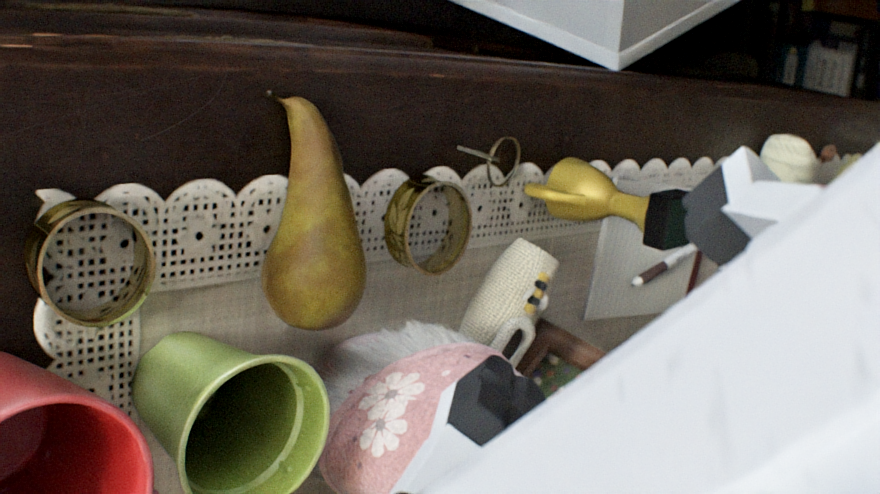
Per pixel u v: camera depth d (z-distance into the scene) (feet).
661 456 0.314
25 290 1.426
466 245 2.058
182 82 1.526
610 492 0.325
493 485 0.403
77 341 1.517
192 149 1.580
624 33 2.545
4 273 1.391
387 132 1.893
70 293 1.483
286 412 1.650
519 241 2.207
